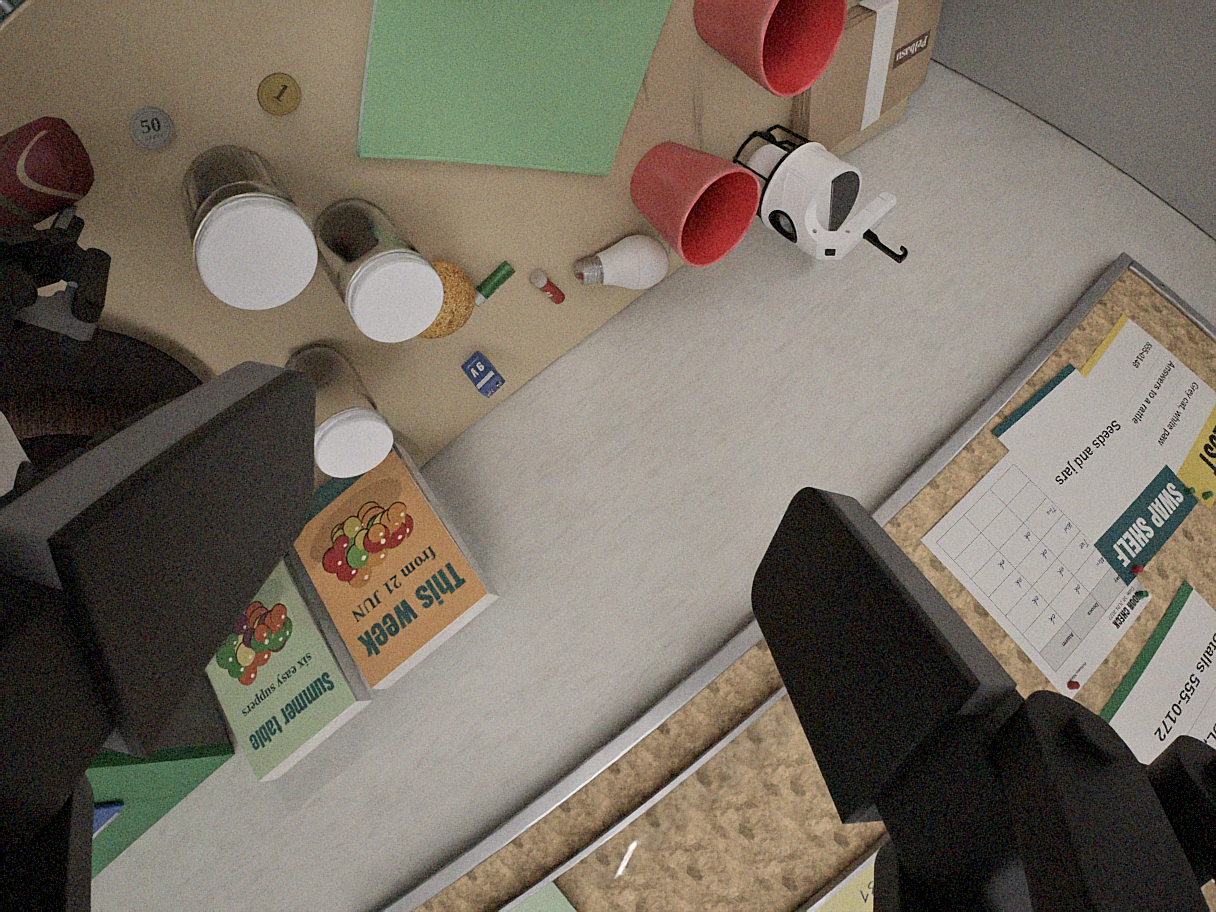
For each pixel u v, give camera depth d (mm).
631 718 484
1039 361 518
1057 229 600
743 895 400
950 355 561
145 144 218
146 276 269
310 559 490
